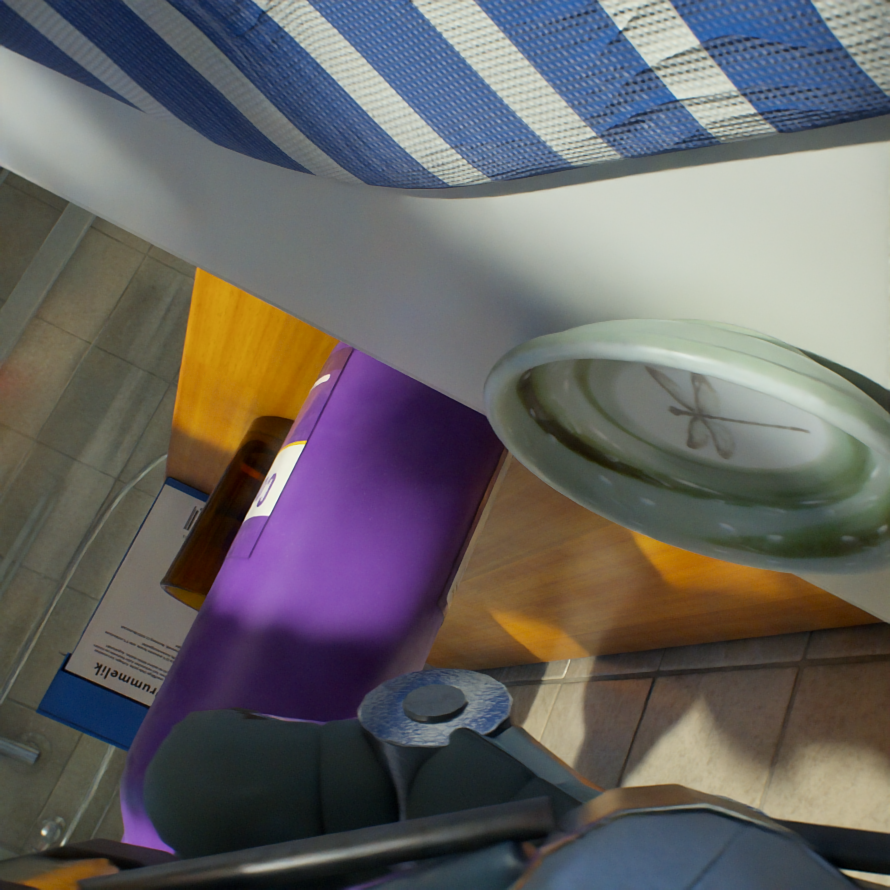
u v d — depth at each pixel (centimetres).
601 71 14.5
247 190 23.2
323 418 37.2
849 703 46.7
